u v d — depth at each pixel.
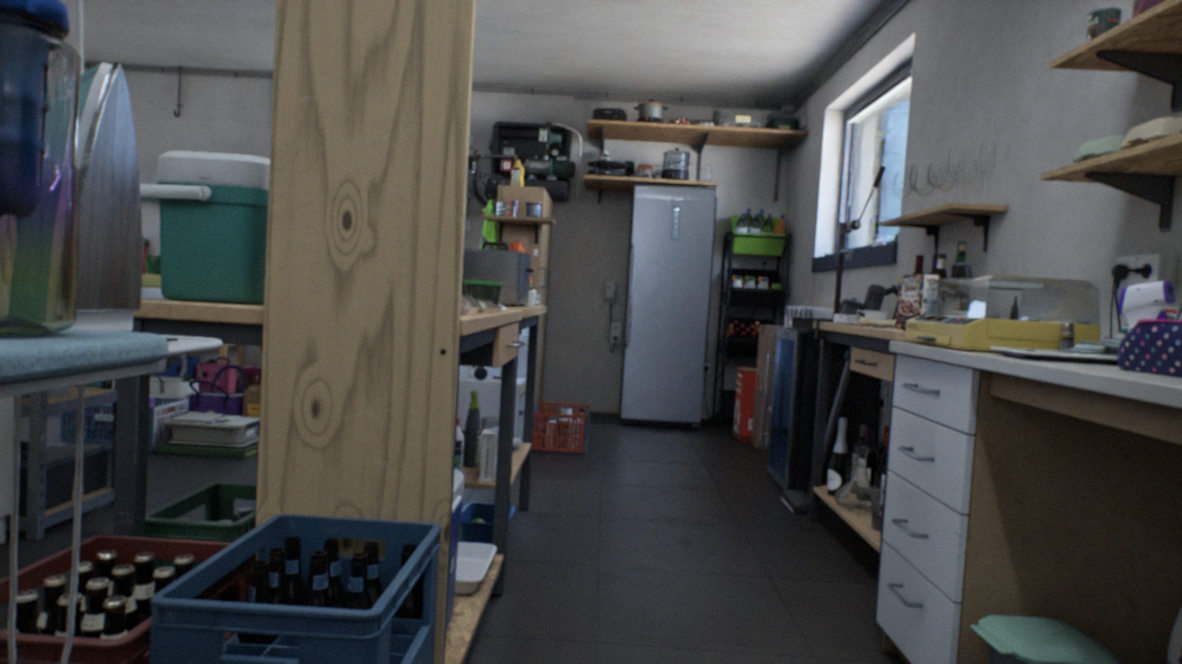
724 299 6.262
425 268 1.392
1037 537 1.721
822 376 3.436
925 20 3.594
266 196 1.497
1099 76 2.267
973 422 1.714
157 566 1.516
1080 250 2.305
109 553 1.359
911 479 2.003
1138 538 1.716
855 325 3.021
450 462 1.408
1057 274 2.415
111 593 1.356
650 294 5.660
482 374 4.431
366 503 1.414
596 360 6.307
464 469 2.798
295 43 1.379
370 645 1.000
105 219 0.791
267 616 0.998
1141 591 1.722
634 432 5.486
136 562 1.396
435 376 1.401
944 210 2.822
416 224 1.389
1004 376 1.648
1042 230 2.514
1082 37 2.362
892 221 3.299
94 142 0.765
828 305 4.879
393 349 1.400
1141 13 1.808
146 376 1.463
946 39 3.348
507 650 2.059
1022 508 1.719
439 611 1.421
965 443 1.721
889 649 2.177
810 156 5.556
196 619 1.000
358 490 1.414
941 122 3.346
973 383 1.710
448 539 1.426
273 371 1.407
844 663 2.100
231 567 1.205
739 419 5.383
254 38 5.379
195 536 1.513
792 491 3.773
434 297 1.394
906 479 2.035
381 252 1.392
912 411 2.022
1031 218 2.584
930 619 1.845
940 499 1.829
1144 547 1.717
